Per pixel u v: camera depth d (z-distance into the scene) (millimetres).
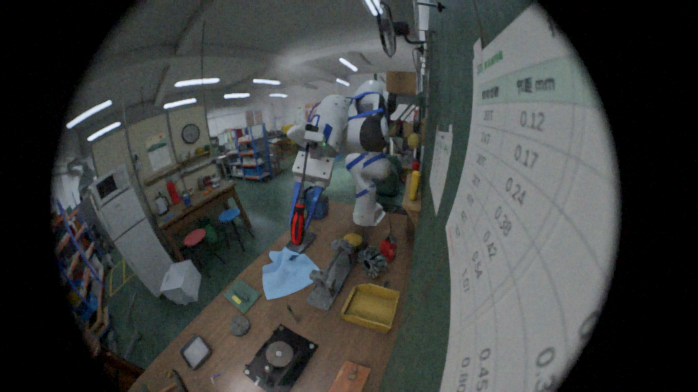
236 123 6820
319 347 390
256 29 1955
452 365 57
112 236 550
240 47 2497
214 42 1831
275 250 778
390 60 4408
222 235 2148
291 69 4429
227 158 4422
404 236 826
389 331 421
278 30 2227
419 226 501
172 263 1244
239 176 4386
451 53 152
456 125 183
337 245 633
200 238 1357
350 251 617
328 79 6415
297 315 488
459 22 80
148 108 2713
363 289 551
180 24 724
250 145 4176
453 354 64
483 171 98
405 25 581
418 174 536
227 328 408
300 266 683
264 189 3607
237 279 609
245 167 4476
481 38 55
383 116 405
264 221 2461
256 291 559
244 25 1667
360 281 610
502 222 65
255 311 488
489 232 79
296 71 4734
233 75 4325
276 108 8929
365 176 857
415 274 346
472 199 118
